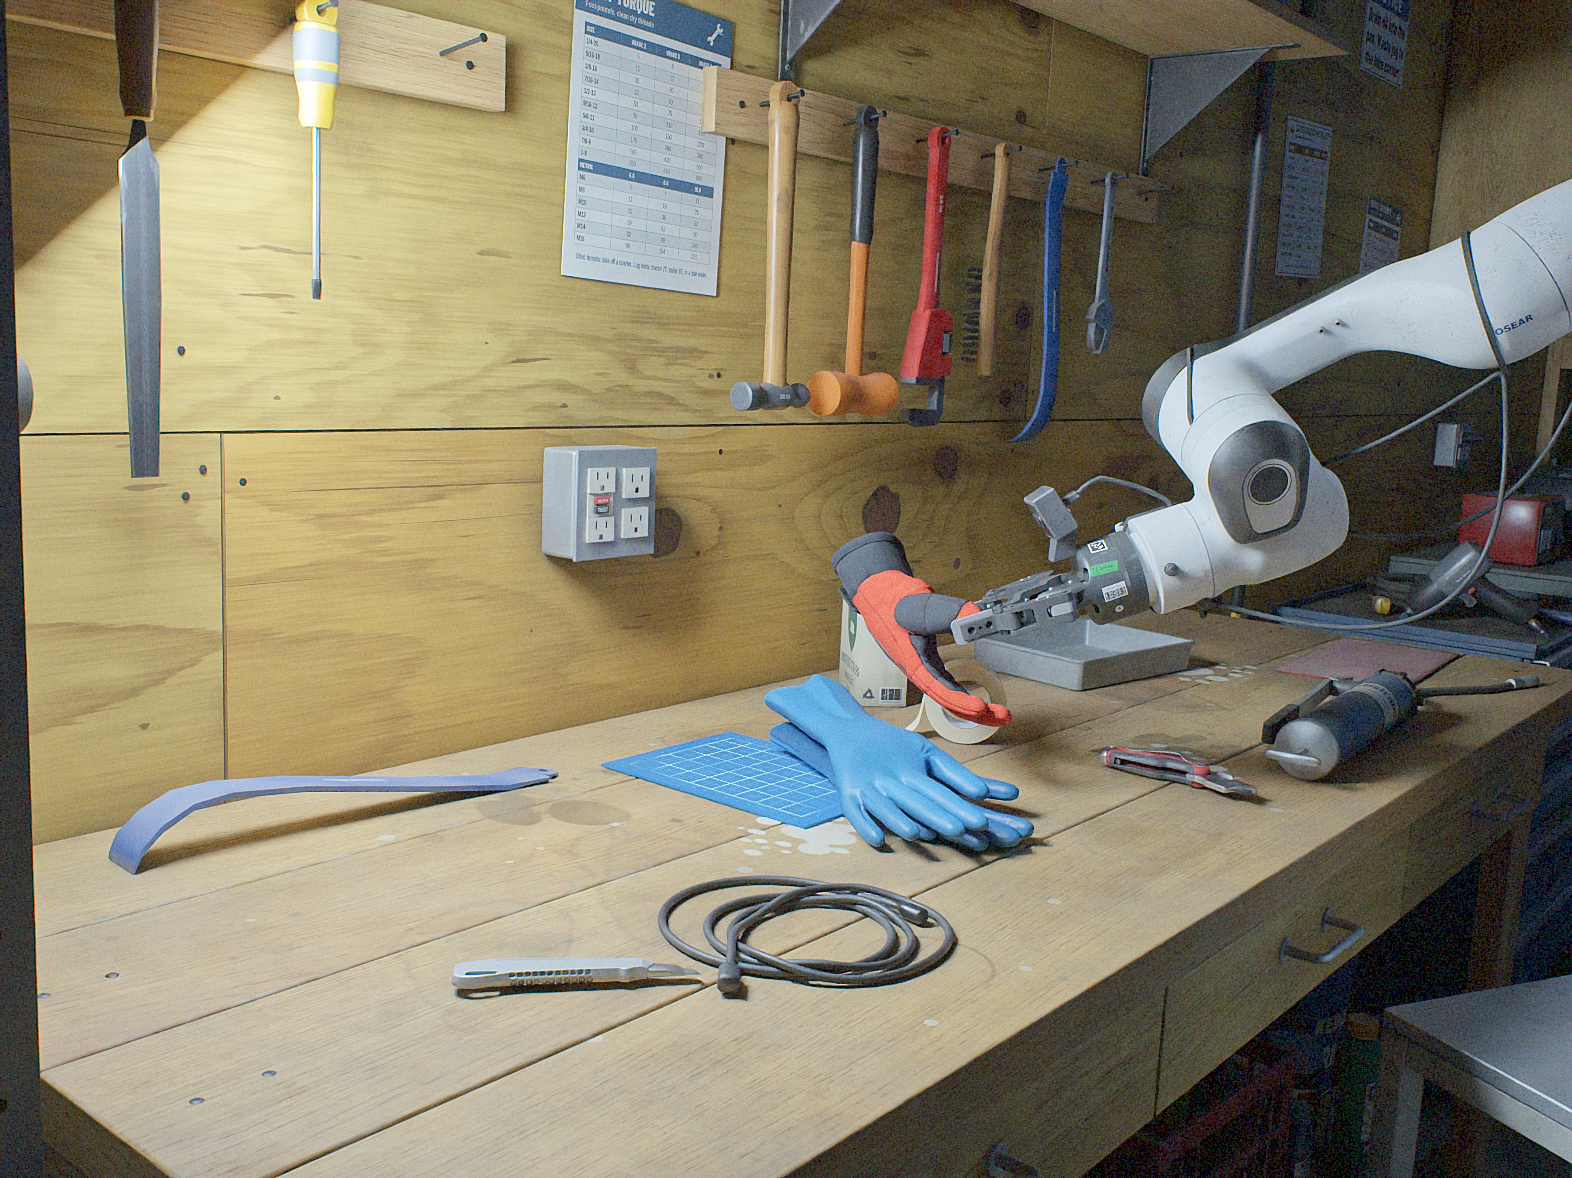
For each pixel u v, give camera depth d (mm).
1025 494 2119
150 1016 831
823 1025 858
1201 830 1253
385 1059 794
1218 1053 1194
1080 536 2261
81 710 1109
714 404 1595
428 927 973
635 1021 852
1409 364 3333
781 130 1523
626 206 1455
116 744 1133
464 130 1301
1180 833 1242
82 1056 785
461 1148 711
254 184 1158
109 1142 716
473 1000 869
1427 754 1541
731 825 1208
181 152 1110
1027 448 2106
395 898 1020
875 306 1791
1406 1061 1310
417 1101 752
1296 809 1325
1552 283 1152
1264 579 1294
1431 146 3249
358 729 1299
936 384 1797
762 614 1703
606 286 1453
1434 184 3299
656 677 1582
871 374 1702
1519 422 4119
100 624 1111
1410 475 3446
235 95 1136
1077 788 1358
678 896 1032
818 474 1748
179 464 1141
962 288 1928
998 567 2089
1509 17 3173
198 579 1166
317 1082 766
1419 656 2058
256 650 1212
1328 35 2071
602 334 1458
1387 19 2941
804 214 1667
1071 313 2151
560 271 1406
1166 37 2085
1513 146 3190
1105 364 2249
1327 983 2443
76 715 1106
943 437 1939
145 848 1042
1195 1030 1149
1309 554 1280
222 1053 792
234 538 1184
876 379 1696
